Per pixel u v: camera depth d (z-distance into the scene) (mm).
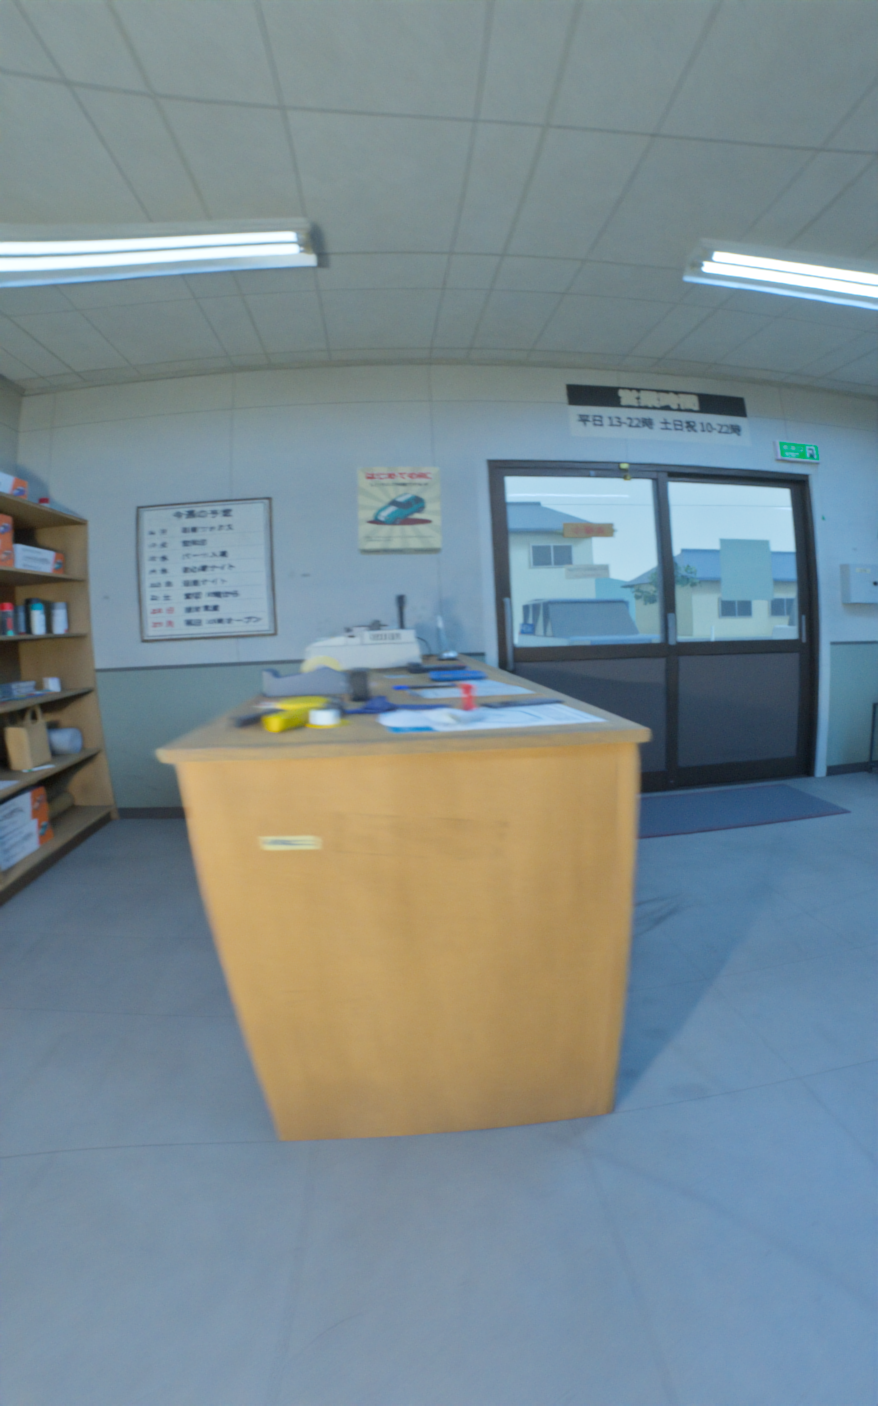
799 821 2692
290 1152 902
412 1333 644
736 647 3348
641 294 2180
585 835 905
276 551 2963
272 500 2930
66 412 2743
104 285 1851
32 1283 714
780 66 1156
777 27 1094
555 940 923
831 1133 885
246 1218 775
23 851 2198
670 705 3298
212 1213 782
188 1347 646
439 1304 668
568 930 923
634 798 906
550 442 3034
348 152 1327
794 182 1450
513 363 2937
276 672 1482
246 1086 1085
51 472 2779
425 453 2978
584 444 3053
